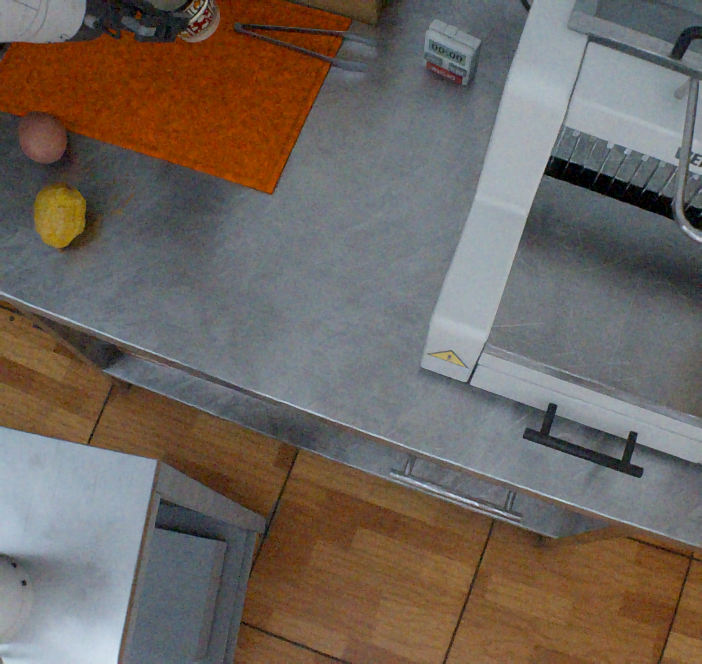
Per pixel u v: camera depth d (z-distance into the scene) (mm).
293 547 1727
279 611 1687
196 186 986
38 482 847
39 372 1855
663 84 640
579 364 756
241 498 1761
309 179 985
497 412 896
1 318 1897
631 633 1650
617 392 729
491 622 1669
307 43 1040
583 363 756
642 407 743
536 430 889
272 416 1610
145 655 1523
